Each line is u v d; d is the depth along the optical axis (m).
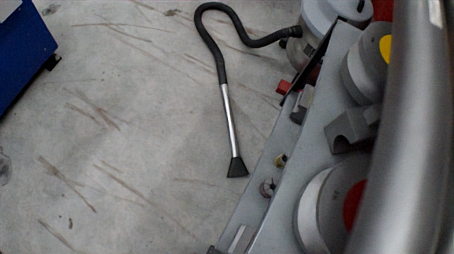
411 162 0.190
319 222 0.388
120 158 1.188
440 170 0.179
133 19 1.577
